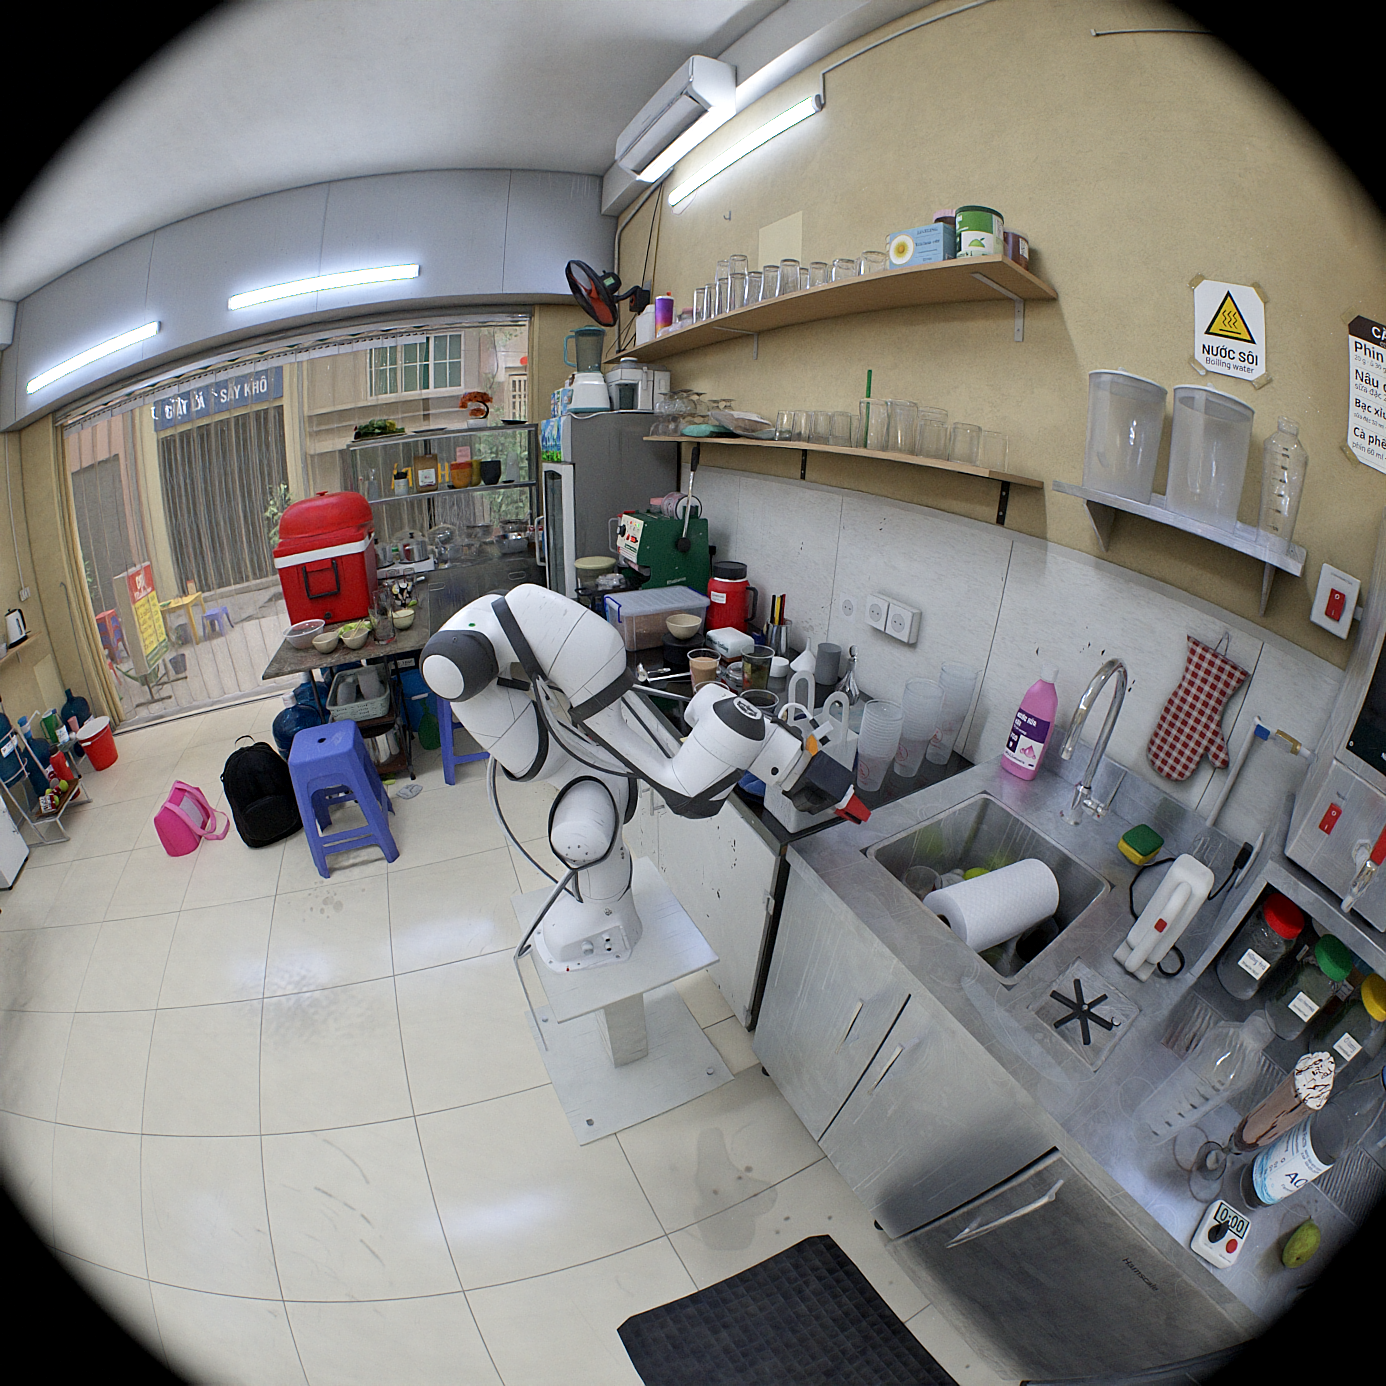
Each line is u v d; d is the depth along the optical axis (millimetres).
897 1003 680
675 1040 1336
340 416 5544
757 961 1205
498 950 1583
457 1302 604
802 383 1583
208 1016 1083
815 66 936
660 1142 1068
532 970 1530
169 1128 690
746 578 1917
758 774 834
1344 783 325
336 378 5276
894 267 894
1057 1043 500
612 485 2337
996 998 579
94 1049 744
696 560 2105
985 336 962
